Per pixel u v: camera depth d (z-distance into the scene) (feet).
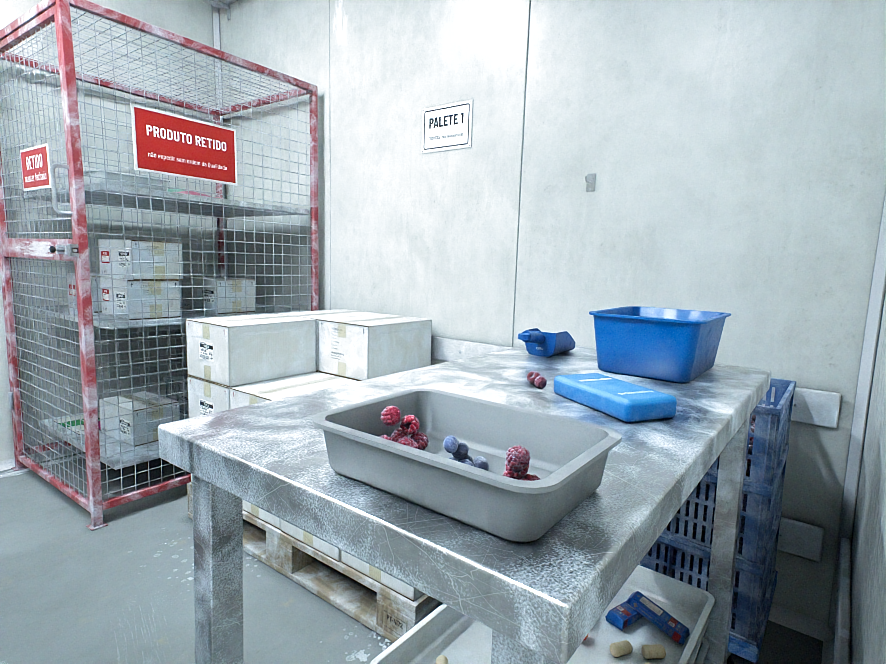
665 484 1.571
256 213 9.112
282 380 6.648
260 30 9.659
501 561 1.136
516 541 1.200
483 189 7.090
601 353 3.192
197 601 2.068
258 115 9.926
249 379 6.415
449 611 3.352
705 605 3.450
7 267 8.015
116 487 7.888
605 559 1.164
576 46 6.169
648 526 1.406
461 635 3.304
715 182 5.420
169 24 9.768
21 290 8.448
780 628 5.269
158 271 7.233
